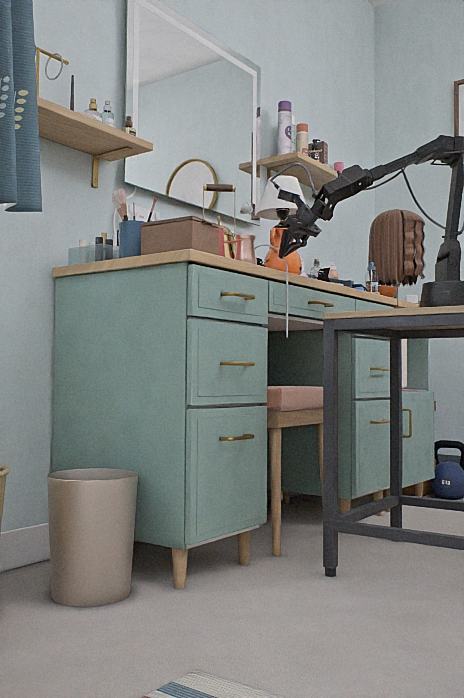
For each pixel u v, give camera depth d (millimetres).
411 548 1931
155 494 1567
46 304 1802
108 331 1679
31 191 1543
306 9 2939
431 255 3272
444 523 2270
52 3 1838
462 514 2425
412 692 1042
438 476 2725
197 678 1075
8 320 1707
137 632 1279
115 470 1599
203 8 2364
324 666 1133
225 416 1615
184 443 1523
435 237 3264
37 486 1768
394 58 3424
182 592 1519
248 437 1628
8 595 1490
